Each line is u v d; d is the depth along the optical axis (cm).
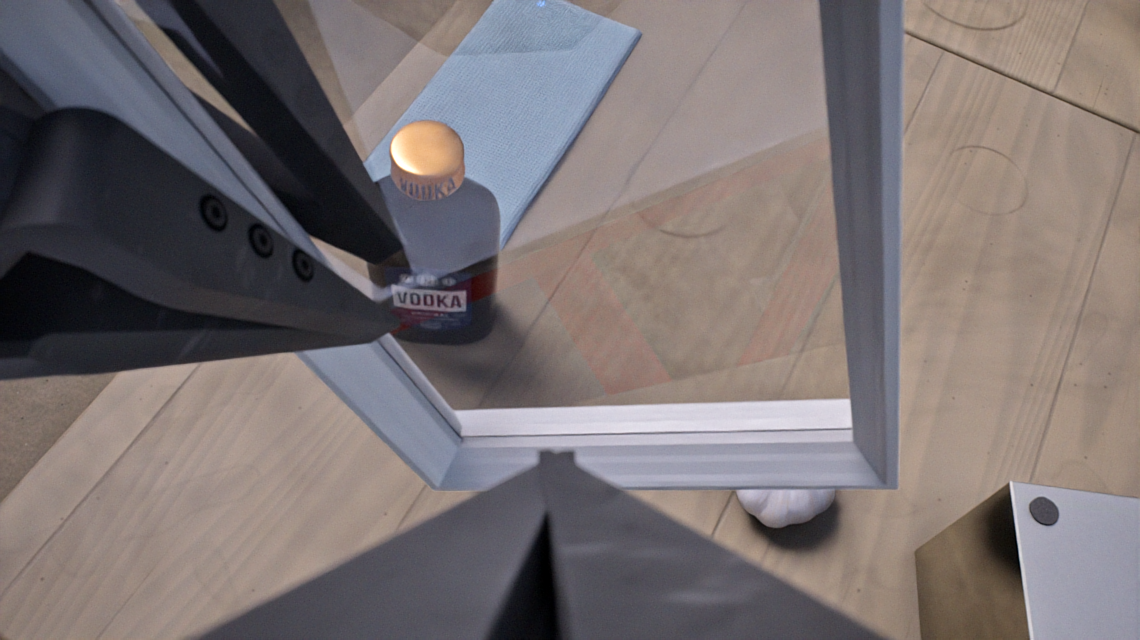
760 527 48.1
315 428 48.6
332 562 45.4
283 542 45.6
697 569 6.9
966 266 57.3
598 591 6.6
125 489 46.2
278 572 44.9
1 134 12.5
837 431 22.3
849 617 5.9
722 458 23.0
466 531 8.0
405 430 23.1
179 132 15.2
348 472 47.6
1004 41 67.3
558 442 24.2
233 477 47.0
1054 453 51.6
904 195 59.6
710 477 23.2
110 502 45.8
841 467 22.3
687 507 48.3
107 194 12.5
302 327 17.2
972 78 65.2
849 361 19.0
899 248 14.5
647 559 7.2
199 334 16.6
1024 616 37.1
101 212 12.4
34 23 13.0
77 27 13.4
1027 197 60.4
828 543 48.0
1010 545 38.8
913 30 67.1
